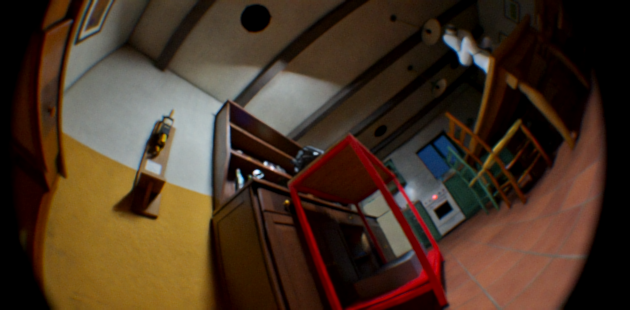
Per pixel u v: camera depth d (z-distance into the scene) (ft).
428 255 3.107
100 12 1.106
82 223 1.091
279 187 3.403
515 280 0.560
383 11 5.731
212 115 5.781
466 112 11.071
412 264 1.985
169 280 1.886
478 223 4.300
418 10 5.840
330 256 3.300
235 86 6.514
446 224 8.284
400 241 9.552
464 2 5.208
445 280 2.035
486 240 2.239
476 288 1.061
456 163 5.283
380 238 6.771
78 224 1.012
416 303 1.870
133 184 2.326
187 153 3.951
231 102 5.749
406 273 1.981
